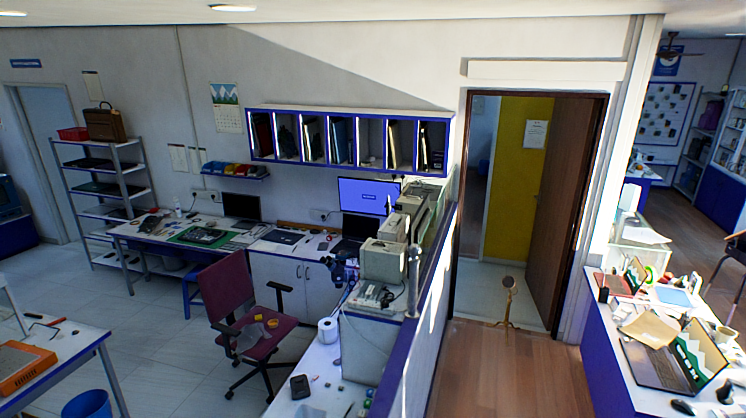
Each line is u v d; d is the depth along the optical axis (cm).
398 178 327.2
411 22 282.7
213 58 341.1
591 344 291.9
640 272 265.9
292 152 331.7
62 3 196.0
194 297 400.1
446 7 206.2
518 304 390.2
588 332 303.1
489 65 276.5
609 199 284.4
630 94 256.7
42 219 497.8
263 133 332.3
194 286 418.8
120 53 368.3
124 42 362.5
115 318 368.6
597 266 306.5
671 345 217.3
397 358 157.6
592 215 293.4
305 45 312.4
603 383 256.3
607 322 242.0
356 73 308.4
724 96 598.0
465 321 365.3
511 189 425.3
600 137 272.5
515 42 267.8
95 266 457.5
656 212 615.9
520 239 443.2
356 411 186.2
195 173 395.0
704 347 194.8
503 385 295.4
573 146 308.2
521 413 272.6
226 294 277.1
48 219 494.2
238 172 358.2
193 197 407.9
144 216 405.6
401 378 158.1
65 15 262.5
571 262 311.6
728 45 633.6
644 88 254.3
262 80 334.9
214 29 330.7
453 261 342.9
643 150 724.3
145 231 369.3
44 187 476.9
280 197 374.7
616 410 229.1
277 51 321.2
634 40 246.5
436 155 295.2
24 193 489.1
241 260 288.1
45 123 466.6
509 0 178.2
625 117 262.4
